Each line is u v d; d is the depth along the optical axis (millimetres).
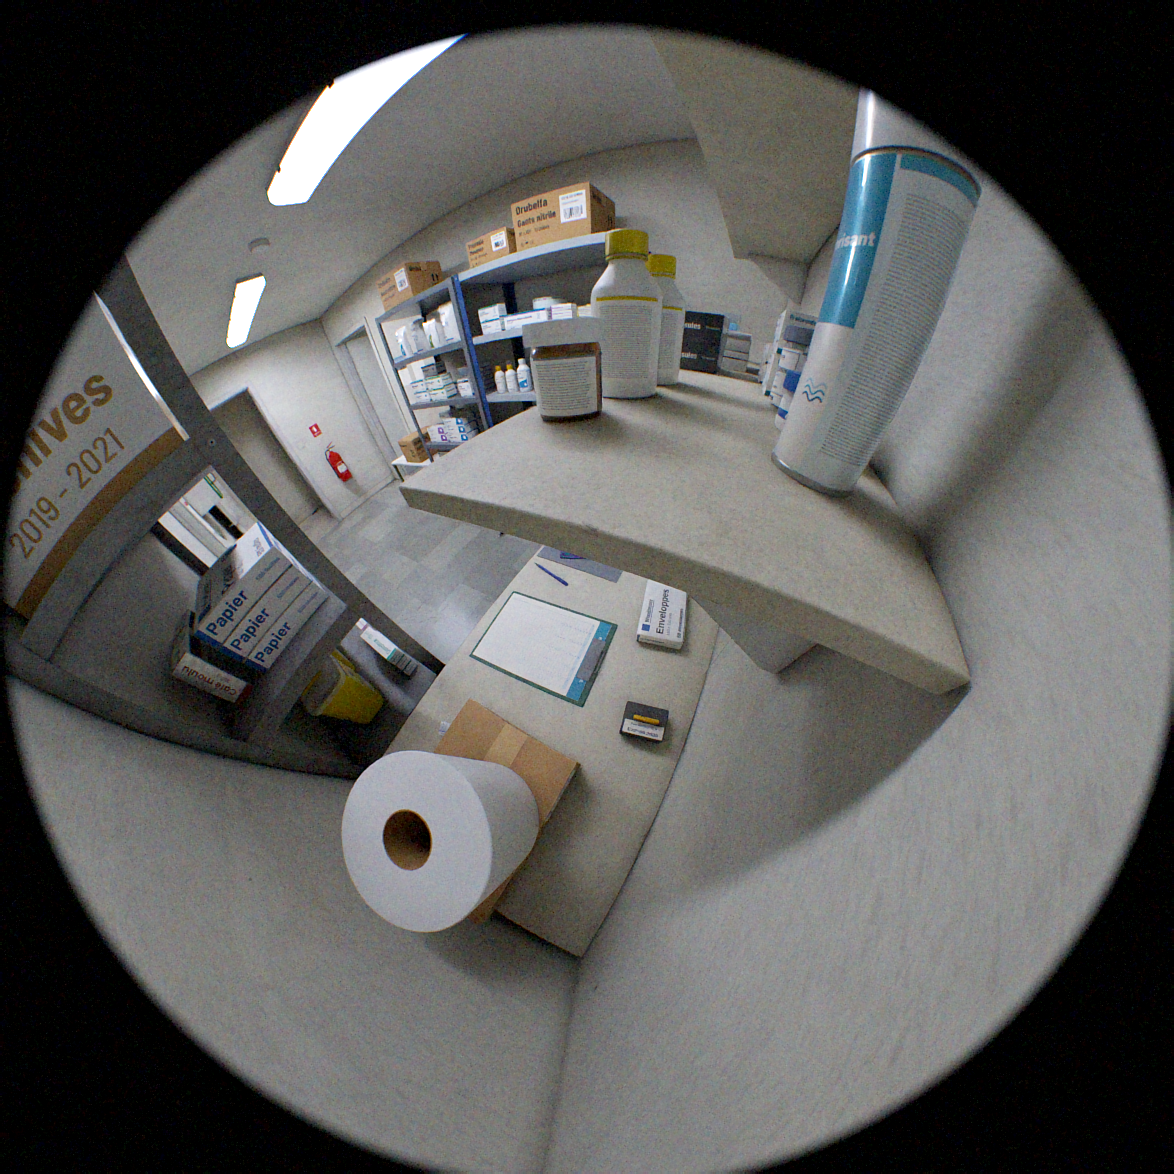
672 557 89
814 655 187
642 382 199
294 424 1779
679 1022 62
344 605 397
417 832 227
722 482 116
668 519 99
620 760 489
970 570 59
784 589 77
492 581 1975
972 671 50
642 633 609
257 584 276
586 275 870
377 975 104
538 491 114
